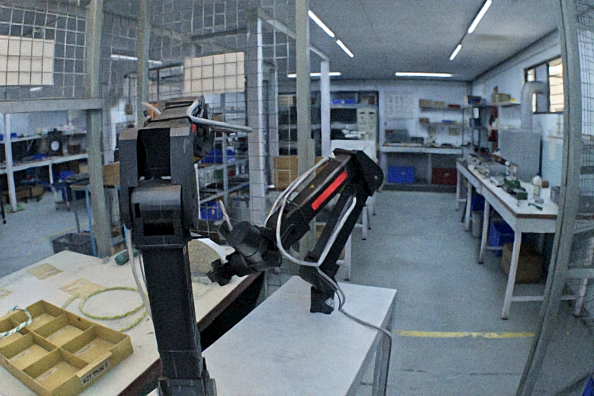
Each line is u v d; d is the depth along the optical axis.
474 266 3.461
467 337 2.257
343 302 0.886
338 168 0.876
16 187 7.483
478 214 4.426
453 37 3.785
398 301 2.875
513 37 3.380
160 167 0.430
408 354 2.150
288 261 1.427
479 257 3.687
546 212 2.223
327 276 0.866
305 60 1.273
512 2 2.300
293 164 3.235
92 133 1.209
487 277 3.176
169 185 0.416
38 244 4.099
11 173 5.697
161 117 0.491
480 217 4.203
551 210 2.269
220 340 0.793
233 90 1.389
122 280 1.108
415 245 4.184
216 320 1.521
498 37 3.493
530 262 2.923
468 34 3.557
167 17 2.927
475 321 2.448
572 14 0.971
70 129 8.880
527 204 2.475
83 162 9.117
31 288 0.973
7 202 6.616
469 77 7.291
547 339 1.195
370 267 3.606
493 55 4.558
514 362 1.889
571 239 1.116
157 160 0.427
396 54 5.185
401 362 2.073
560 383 1.581
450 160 8.434
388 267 3.586
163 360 0.439
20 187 7.452
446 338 2.281
